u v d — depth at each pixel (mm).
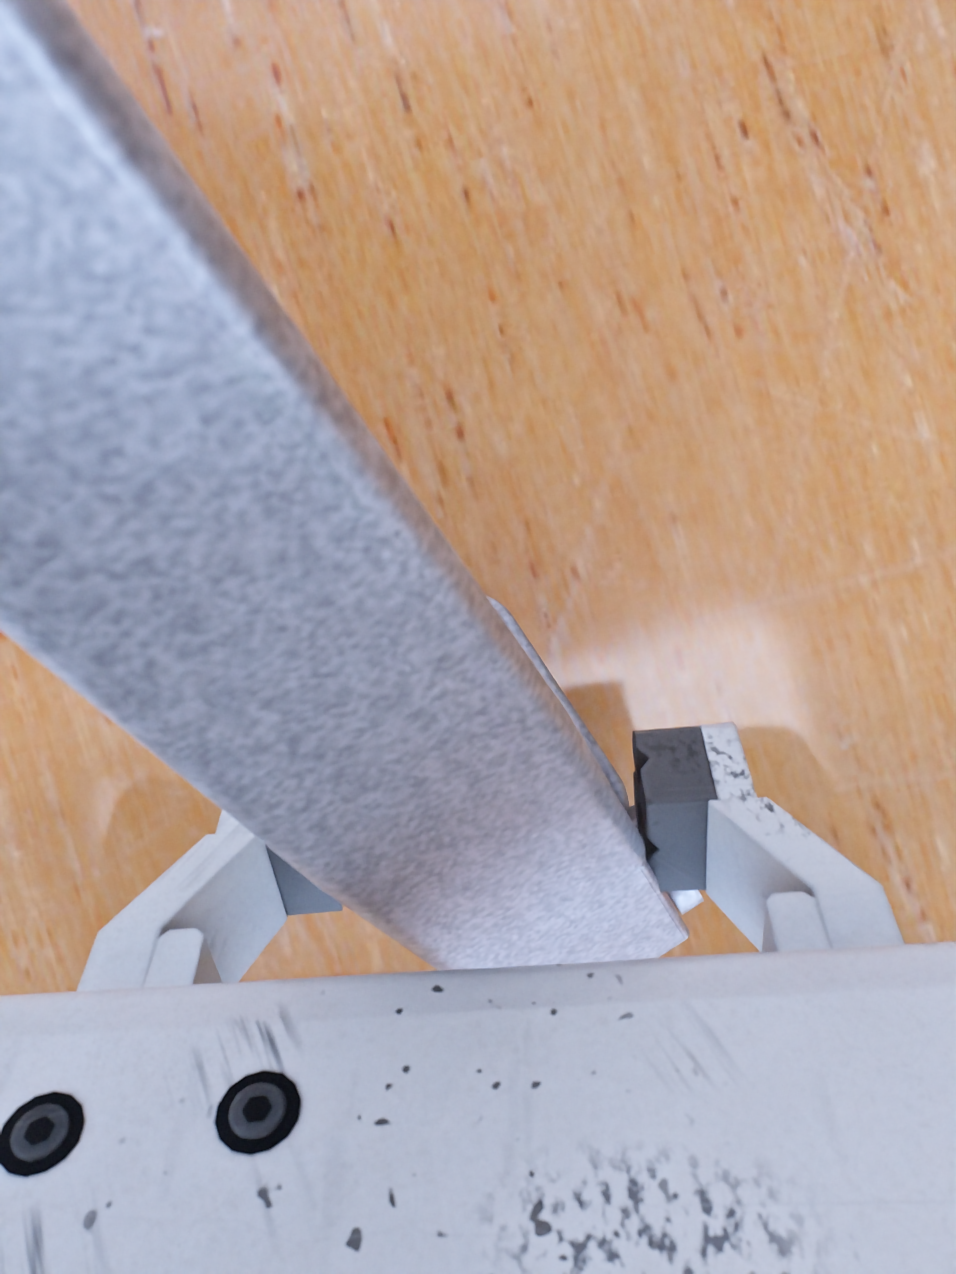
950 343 210
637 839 139
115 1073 108
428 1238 92
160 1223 96
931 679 211
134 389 61
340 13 210
